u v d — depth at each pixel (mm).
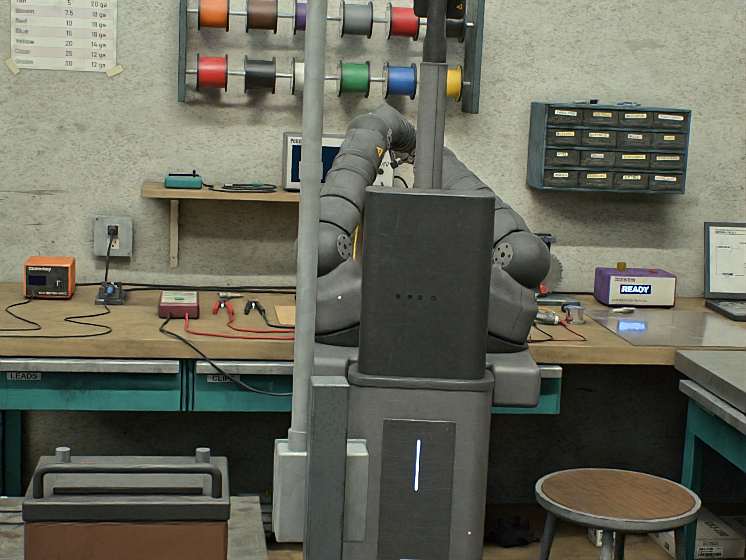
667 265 3853
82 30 3509
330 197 2558
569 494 2737
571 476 2861
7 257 3587
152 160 3596
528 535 3523
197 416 3737
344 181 2593
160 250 3641
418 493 2320
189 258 3656
